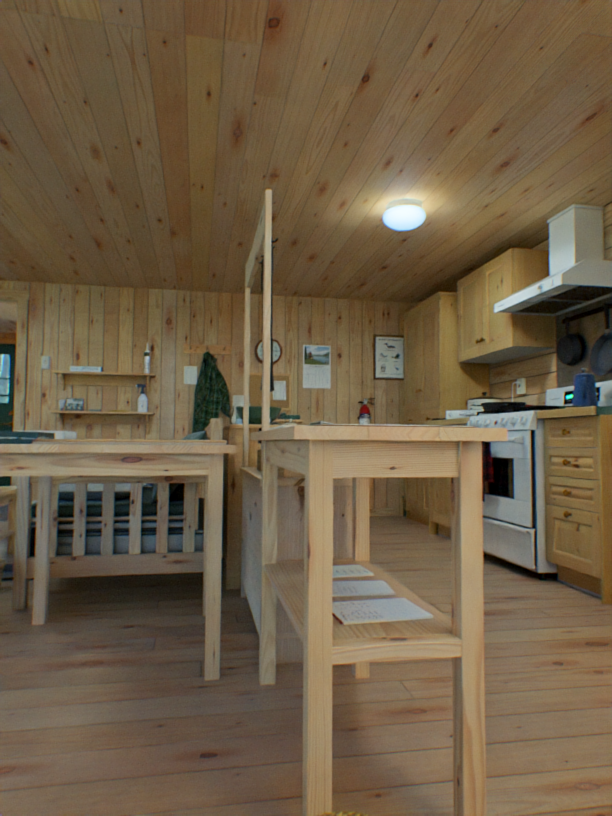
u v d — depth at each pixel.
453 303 5.024
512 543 3.380
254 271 2.586
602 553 2.755
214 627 1.849
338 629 1.186
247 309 2.861
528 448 3.226
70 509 2.724
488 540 3.656
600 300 3.678
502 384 4.837
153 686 1.787
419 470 1.137
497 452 3.556
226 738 1.480
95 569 2.666
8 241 4.395
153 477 2.734
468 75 2.378
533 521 3.211
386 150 2.984
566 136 2.844
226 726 1.540
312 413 5.937
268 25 2.102
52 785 1.278
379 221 3.934
